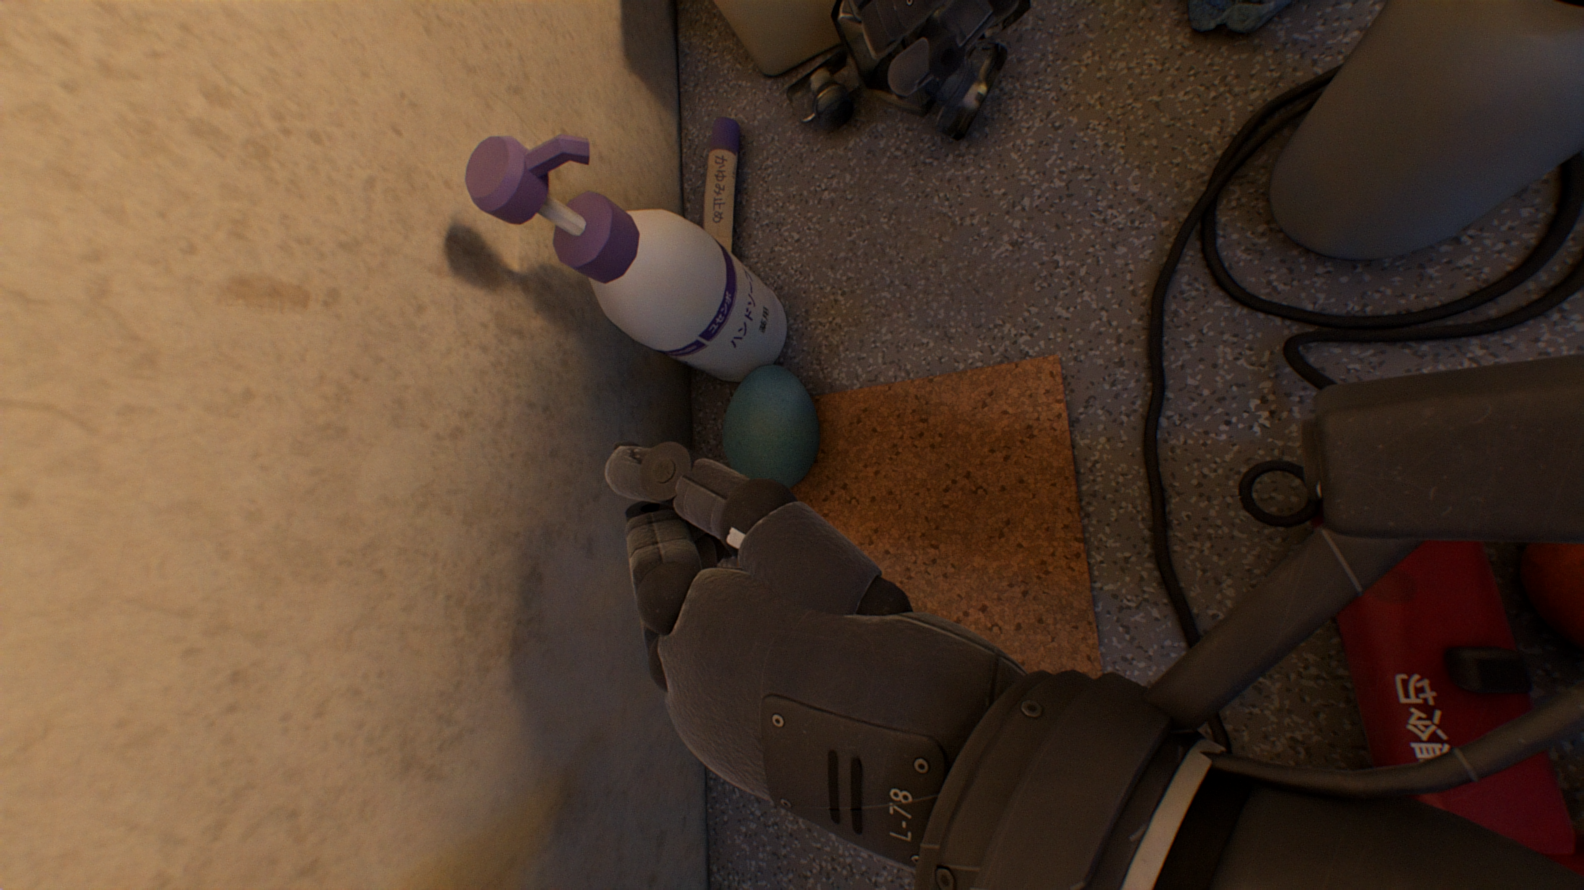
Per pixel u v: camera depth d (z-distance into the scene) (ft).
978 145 1.052
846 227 1.150
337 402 0.615
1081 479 0.922
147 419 0.479
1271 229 0.850
